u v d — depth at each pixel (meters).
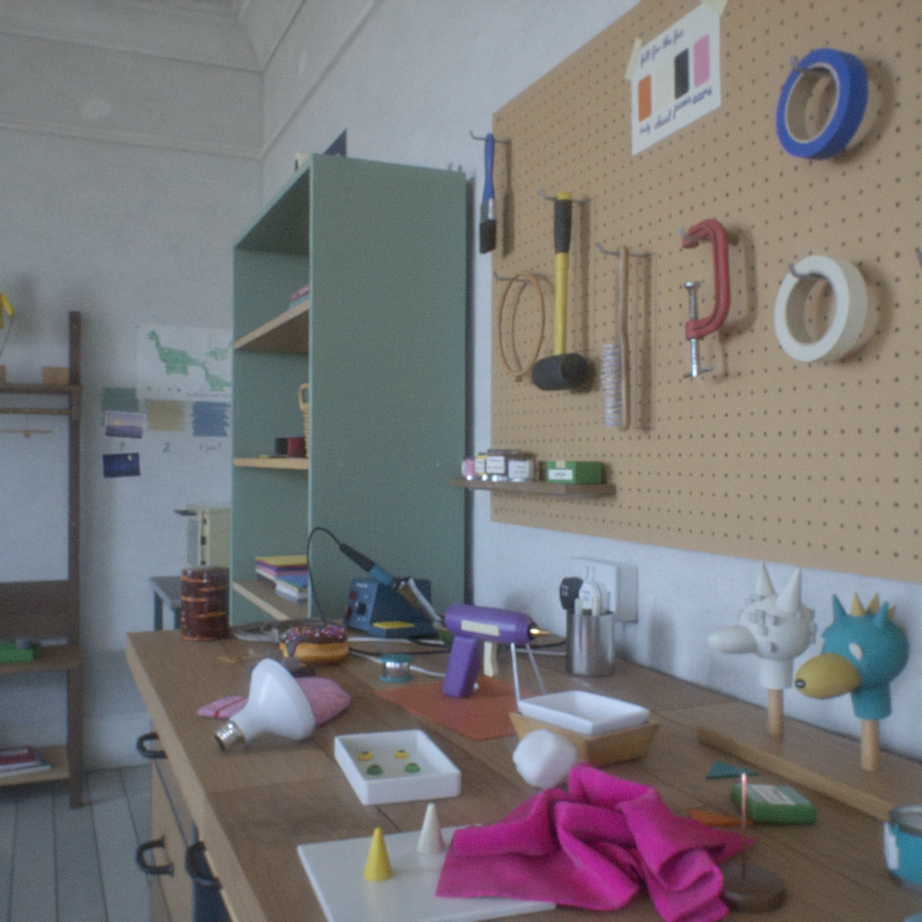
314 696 1.192
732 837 0.790
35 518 3.791
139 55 3.934
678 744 1.069
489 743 1.069
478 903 0.669
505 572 1.962
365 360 2.007
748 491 1.252
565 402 1.690
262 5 3.745
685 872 0.691
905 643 0.900
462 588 2.091
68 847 3.091
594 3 1.656
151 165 3.953
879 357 1.058
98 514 3.878
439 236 2.069
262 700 1.045
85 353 3.859
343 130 3.031
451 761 1.005
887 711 0.914
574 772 0.820
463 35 2.170
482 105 2.075
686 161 1.376
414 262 2.048
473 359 2.112
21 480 3.772
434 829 0.756
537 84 1.791
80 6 3.768
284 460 2.195
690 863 0.694
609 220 1.562
